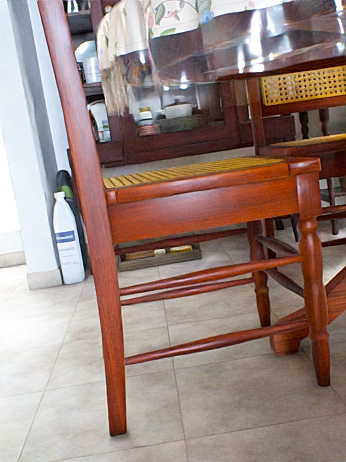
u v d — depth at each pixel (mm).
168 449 951
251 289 1805
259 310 1433
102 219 952
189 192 972
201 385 1173
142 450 959
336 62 1639
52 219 2299
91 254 959
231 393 1118
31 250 2219
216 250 2467
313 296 1047
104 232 956
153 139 2255
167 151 2264
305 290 1058
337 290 1238
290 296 1675
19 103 2119
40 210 2194
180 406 1095
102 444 998
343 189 2549
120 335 990
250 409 1044
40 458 982
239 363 1254
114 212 959
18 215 2192
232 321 1533
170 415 1066
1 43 2077
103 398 1179
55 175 2553
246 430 974
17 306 2019
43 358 1463
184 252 2329
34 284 2235
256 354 1289
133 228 968
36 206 2190
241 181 981
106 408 1132
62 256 2216
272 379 1152
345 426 941
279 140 2299
